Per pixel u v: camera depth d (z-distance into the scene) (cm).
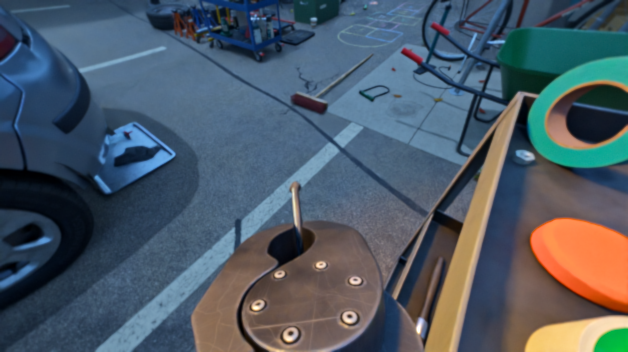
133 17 363.7
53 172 83.9
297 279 8.1
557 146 32.7
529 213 28.1
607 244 23.0
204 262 105.2
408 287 53.7
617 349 16.1
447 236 61.9
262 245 11.2
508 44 126.1
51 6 388.5
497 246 25.4
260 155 151.9
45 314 94.6
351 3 409.3
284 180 137.1
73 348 87.0
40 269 96.8
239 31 281.1
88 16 361.0
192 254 107.9
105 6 400.3
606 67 28.1
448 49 262.8
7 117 72.3
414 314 50.1
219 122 177.6
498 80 211.1
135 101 200.3
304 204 125.4
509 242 25.7
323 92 197.6
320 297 7.0
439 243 60.7
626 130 26.8
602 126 34.3
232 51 272.7
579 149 30.5
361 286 7.3
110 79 227.5
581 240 23.3
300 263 9.1
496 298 22.1
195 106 193.6
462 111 180.4
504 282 23.0
